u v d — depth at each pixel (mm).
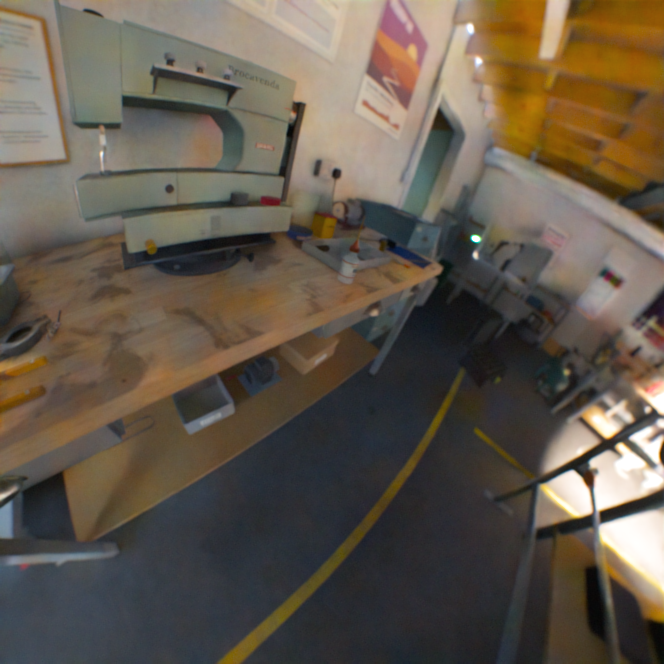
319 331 585
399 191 1548
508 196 2661
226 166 407
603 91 601
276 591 527
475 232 3281
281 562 618
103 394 195
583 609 329
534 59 655
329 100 720
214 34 325
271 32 398
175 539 565
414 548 731
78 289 304
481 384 1692
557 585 417
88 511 402
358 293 542
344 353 1347
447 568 657
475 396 1613
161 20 234
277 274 519
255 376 950
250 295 427
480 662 341
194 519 650
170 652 282
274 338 377
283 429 1087
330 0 384
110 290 330
